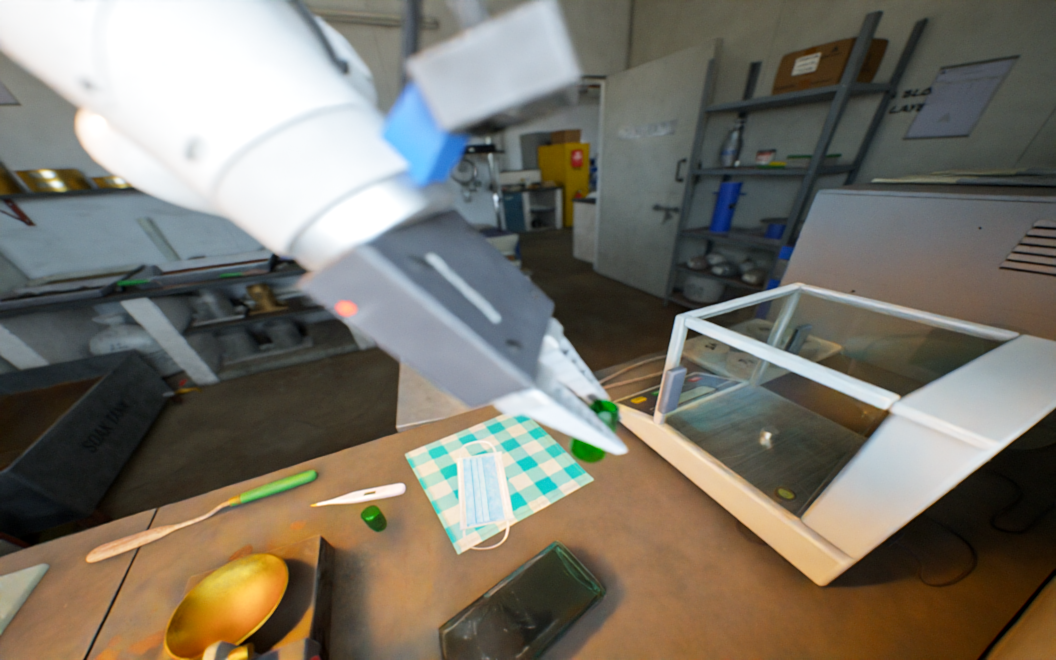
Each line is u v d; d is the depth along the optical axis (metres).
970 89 1.402
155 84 0.096
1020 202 0.557
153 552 0.450
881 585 0.372
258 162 0.105
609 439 0.184
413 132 0.115
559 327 0.210
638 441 0.578
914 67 1.506
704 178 2.514
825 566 0.341
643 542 0.427
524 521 0.460
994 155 1.409
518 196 5.512
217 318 2.078
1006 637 0.332
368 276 0.113
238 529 0.473
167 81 0.096
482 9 0.095
